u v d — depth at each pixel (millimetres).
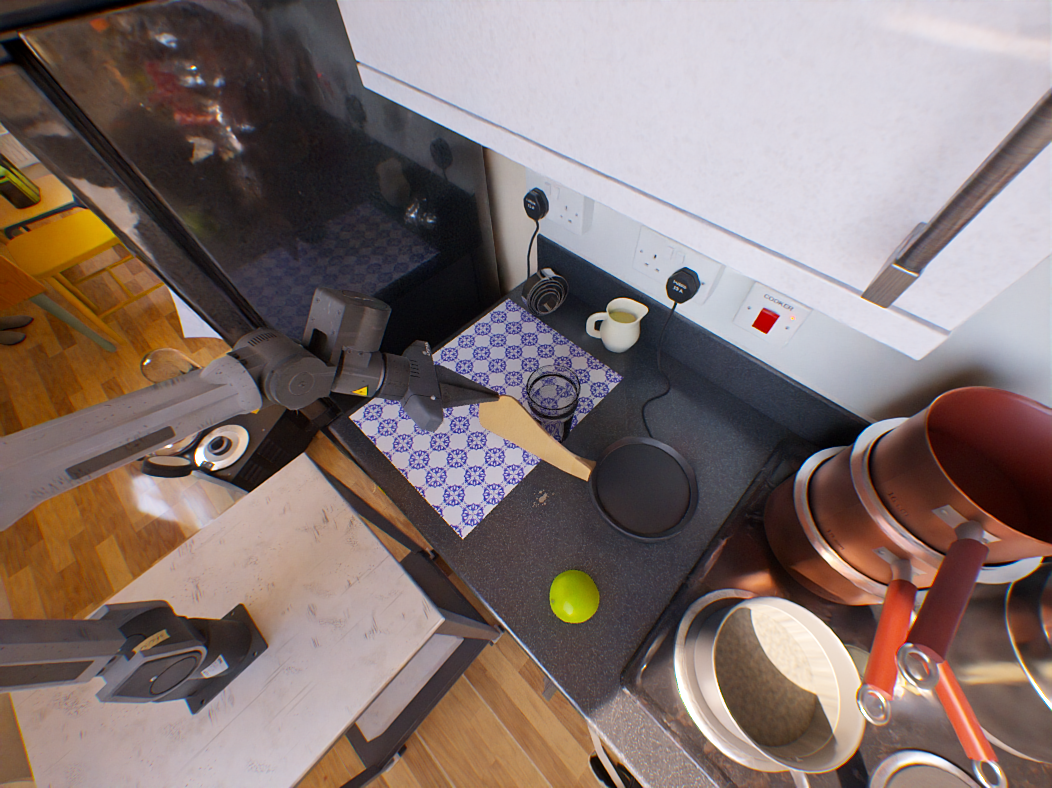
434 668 1069
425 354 545
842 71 186
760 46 201
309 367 388
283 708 505
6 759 1113
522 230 949
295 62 505
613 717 522
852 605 579
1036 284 408
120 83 413
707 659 487
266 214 580
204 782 469
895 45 170
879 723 339
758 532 636
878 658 363
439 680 1110
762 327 608
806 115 205
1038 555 351
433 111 407
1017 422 414
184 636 437
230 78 470
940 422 456
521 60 300
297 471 676
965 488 435
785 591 590
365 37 408
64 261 1762
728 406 769
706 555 615
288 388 379
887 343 247
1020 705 434
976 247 192
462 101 370
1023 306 425
